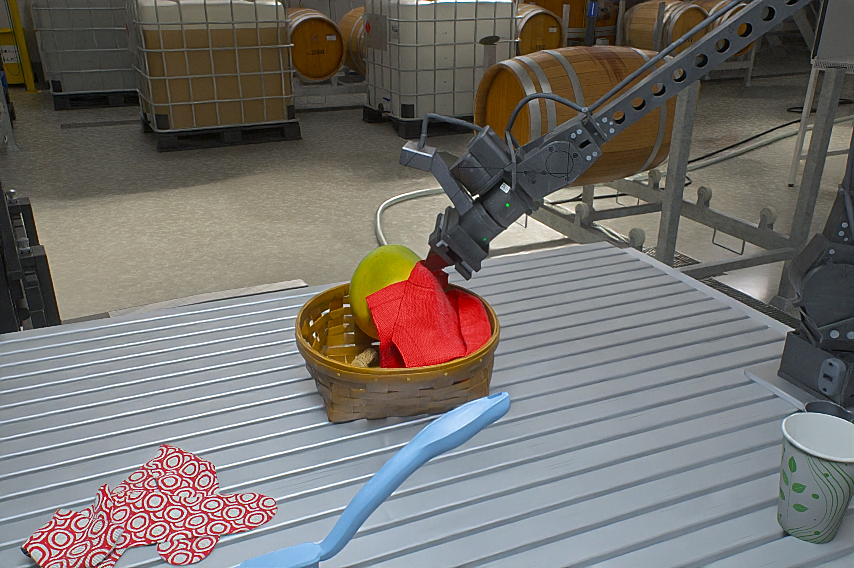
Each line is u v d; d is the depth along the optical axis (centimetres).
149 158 593.2
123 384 103.0
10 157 592.7
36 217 451.9
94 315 315.1
